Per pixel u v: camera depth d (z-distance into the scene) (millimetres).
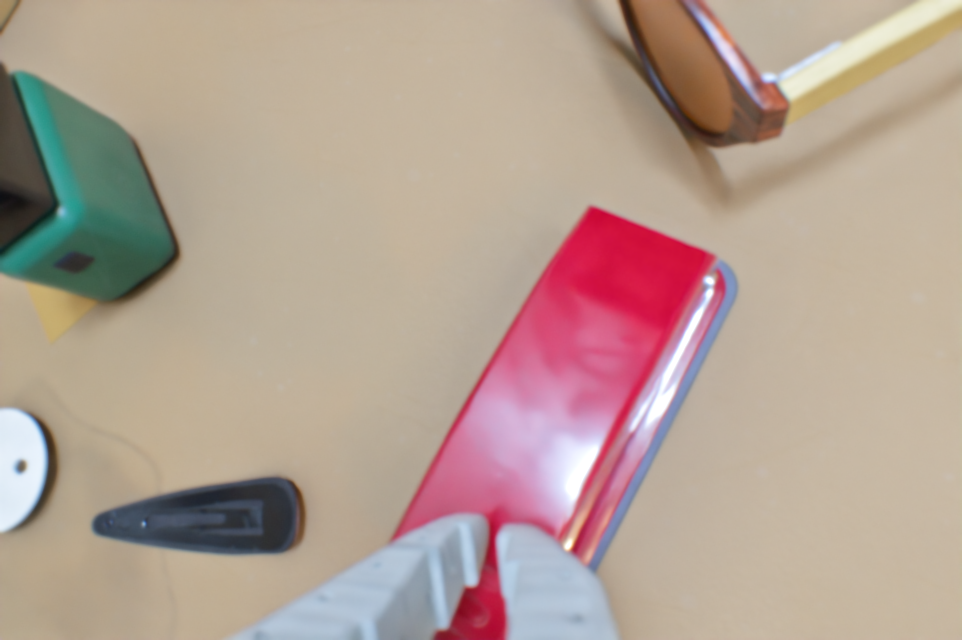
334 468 191
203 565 199
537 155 189
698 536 156
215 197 225
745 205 167
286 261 210
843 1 169
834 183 161
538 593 82
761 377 158
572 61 191
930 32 122
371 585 87
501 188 190
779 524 151
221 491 199
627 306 134
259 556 194
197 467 207
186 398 213
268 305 209
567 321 135
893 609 141
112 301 232
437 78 205
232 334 212
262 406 203
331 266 204
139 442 216
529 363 133
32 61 271
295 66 224
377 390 191
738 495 155
